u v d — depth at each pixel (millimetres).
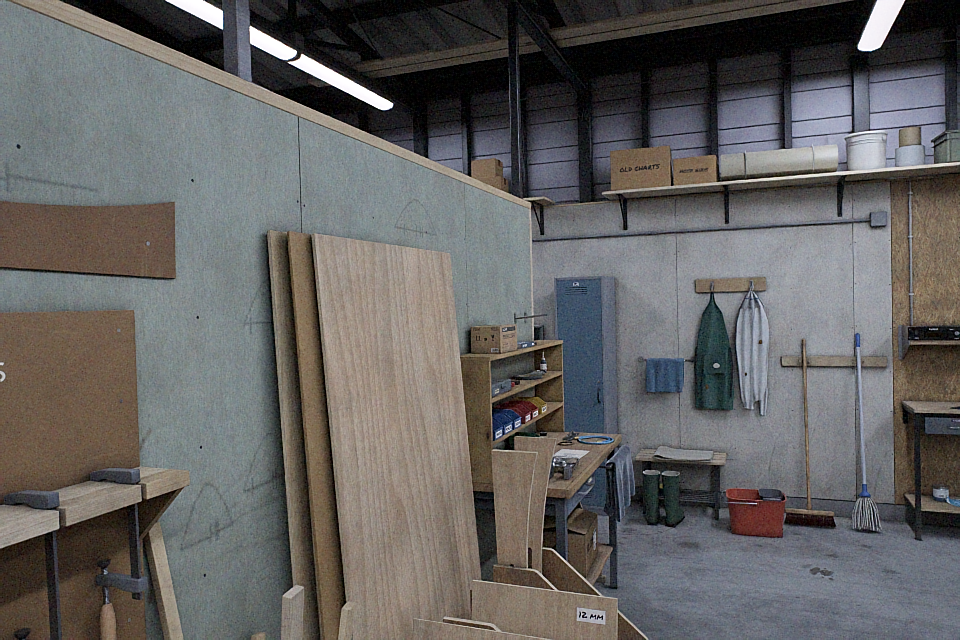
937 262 4739
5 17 1188
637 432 5509
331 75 4778
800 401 5073
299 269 1839
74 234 1295
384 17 5078
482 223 3299
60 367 1250
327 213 2085
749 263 5173
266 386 1811
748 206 5164
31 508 1120
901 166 4614
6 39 1189
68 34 1298
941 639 3202
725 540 4582
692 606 3612
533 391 4024
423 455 2355
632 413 5519
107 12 4865
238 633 1698
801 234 5040
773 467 5152
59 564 1241
